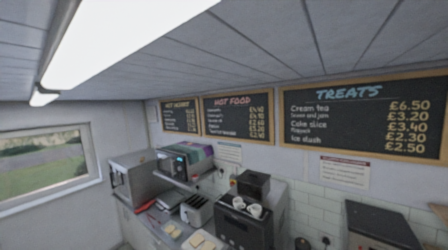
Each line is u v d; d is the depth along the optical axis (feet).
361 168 3.011
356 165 3.051
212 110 5.106
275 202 3.115
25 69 1.549
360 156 2.945
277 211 3.118
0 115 4.505
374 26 1.035
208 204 4.948
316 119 3.322
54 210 5.439
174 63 1.643
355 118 2.927
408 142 2.563
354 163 3.066
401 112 2.558
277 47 1.334
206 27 0.918
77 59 0.808
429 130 2.409
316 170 3.517
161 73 2.090
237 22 0.882
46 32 0.870
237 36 1.067
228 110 4.708
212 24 0.888
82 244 6.082
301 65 2.097
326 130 3.241
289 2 0.728
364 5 0.787
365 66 2.436
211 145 5.340
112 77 2.164
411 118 2.502
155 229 4.713
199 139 5.789
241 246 2.857
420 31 1.165
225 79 2.927
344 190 3.249
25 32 0.857
